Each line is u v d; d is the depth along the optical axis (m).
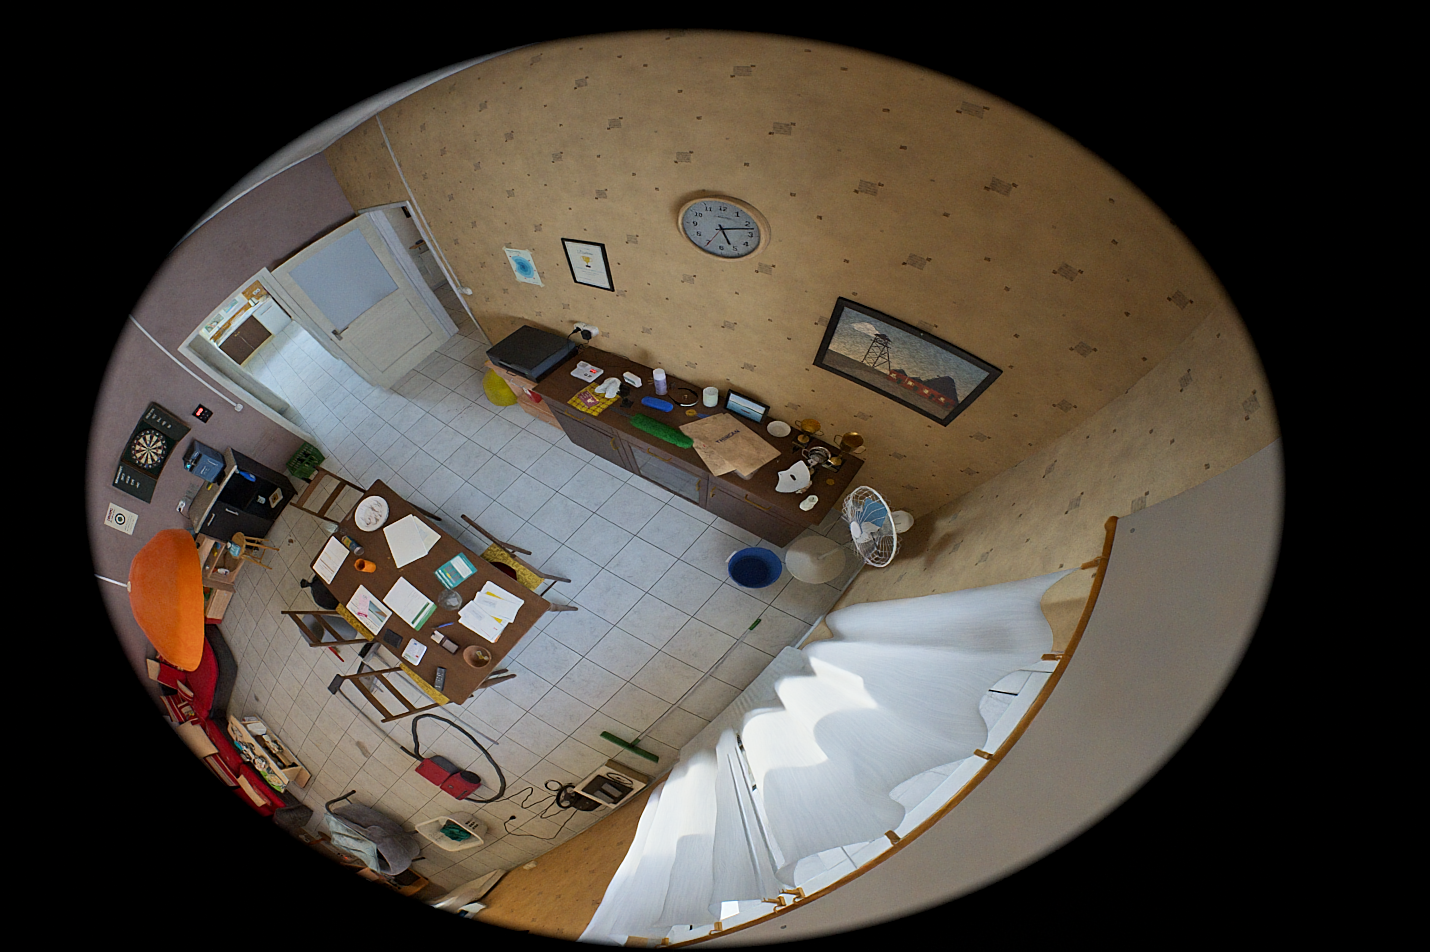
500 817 1.666
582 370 2.135
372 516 1.919
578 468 2.856
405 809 1.570
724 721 1.809
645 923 0.196
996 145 0.289
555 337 2.202
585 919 0.349
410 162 0.985
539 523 2.687
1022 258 0.580
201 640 0.325
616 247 1.331
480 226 1.486
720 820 0.586
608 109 0.581
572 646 2.331
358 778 1.662
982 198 0.482
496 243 1.603
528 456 2.910
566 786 1.833
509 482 2.824
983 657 0.540
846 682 0.954
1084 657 0.282
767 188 0.785
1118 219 0.256
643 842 0.732
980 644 0.555
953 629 0.645
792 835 0.346
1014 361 0.900
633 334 1.937
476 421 3.069
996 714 1.929
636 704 2.161
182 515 1.772
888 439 1.648
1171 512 0.259
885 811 0.325
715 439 1.952
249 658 2.071
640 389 2.096
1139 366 0.567
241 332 3.457
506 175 1.035
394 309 2.720
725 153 0.694
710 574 2.521
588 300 1.813
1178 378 0.414
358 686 1.396
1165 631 0.179
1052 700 0.275
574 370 2.138
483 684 1.790
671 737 2.054
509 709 2.125
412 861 1.067
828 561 2.495
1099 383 0.726
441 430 3.048
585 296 1.789
